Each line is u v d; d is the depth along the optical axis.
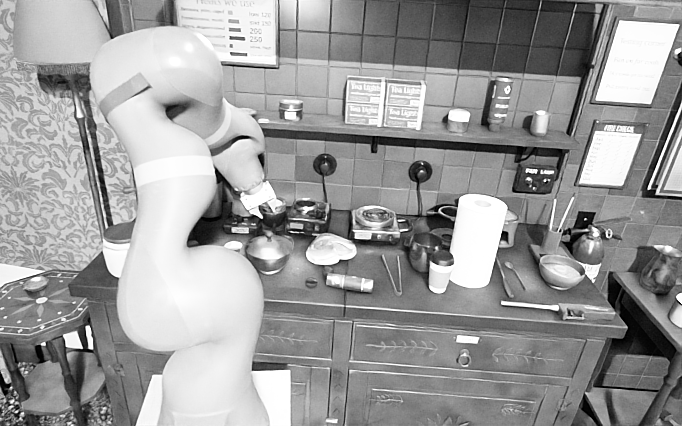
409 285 1.252
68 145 1.611
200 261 0.758
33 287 1.665
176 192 0.753
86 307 1.605
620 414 1.787
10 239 1.801
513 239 1.481
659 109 1.455
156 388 1.062
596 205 1.610
